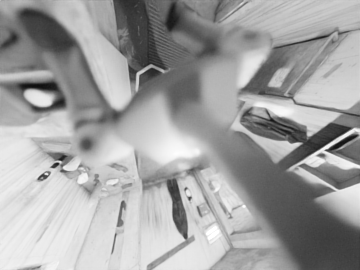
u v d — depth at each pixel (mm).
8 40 248
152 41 935
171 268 1483
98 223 1029
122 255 1187
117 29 800
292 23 754
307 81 895
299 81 930
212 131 72
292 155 1003
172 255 1599
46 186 591
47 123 408
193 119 97
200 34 223
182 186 2872
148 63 1040
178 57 1114
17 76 232
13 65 282
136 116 120
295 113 984
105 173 941
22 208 468
